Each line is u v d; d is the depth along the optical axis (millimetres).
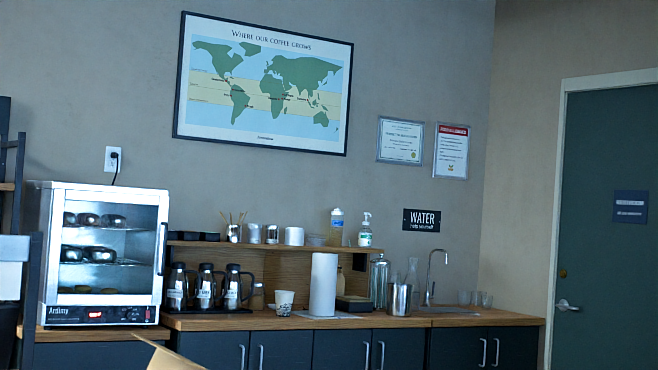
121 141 3860
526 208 4697
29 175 3651
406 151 4693
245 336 3605
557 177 4508
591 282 4285
